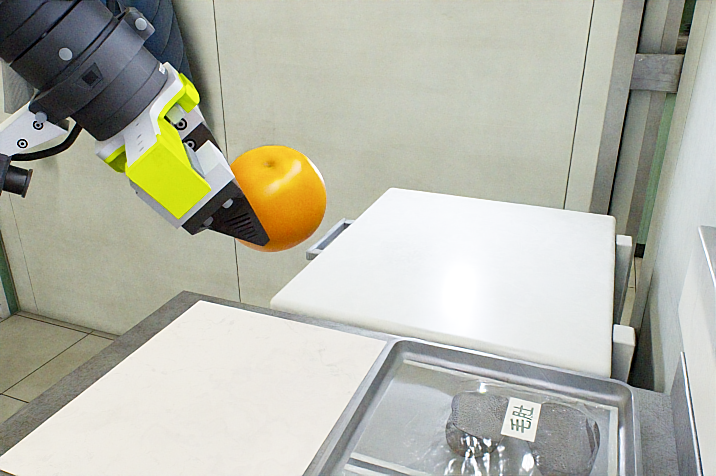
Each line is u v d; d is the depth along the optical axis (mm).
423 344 772
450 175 1625
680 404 641
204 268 2083
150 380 736
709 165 835
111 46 305
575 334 871
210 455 623
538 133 1499
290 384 729
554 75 1435
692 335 553
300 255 1910
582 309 934
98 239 2226
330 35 1604
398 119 1621
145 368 758
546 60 1430
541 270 1055
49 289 2440
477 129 1552
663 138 2737
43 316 2523
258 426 662
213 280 2089
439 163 1624
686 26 2759
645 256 1454
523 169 1546
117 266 2242
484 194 1610
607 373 798
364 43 1578
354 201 1765
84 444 637
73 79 301
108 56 305
